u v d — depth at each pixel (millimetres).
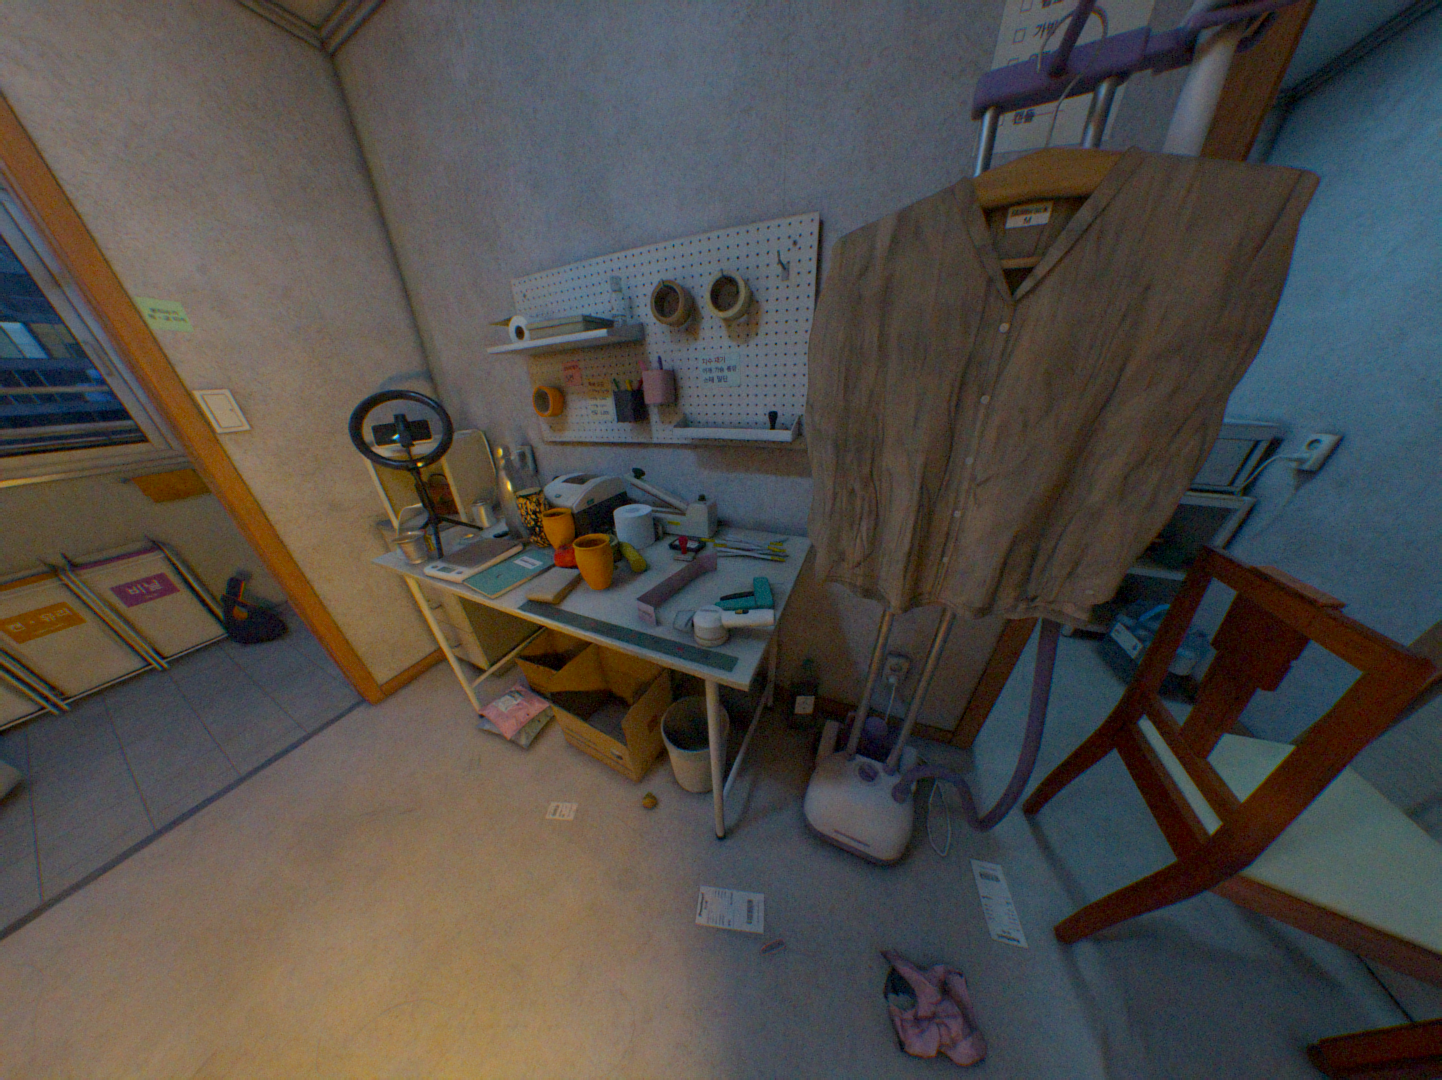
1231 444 1157
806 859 904
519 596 798
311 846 920
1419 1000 559
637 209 836
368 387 1219
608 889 853
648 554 973
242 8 792
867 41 561
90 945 712
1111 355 360
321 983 681
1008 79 342
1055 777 874
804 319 795
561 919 797
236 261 880
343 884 844
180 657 1657
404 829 970
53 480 1347
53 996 639
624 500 1184
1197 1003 615
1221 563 528
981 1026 620
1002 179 344
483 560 912
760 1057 603
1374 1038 477
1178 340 332
